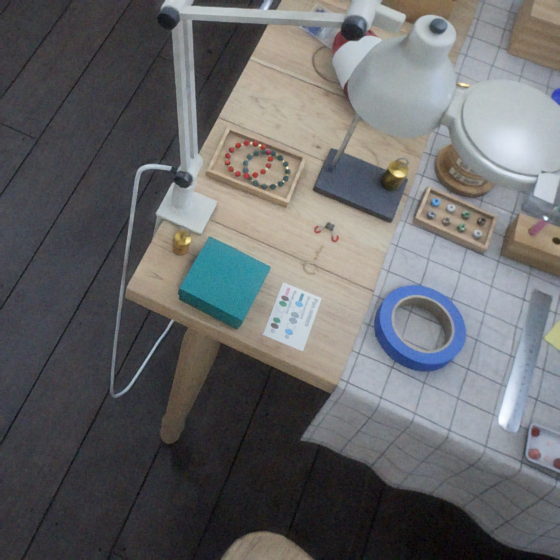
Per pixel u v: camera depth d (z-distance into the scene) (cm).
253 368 196.2
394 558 176.6
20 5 249.9
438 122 91.1
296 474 184.3
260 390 193.6
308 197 129.9
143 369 194.6
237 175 129.3
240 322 115.6
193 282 117.5
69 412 188.5
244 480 183.0
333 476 184.6
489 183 131.2
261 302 120.4
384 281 123.0
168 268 122.3
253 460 185.3
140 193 218.9
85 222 213.6
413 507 182.2
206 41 246.9
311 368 115.7
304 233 126.6
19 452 183.3
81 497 179.3
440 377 115.9
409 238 127.0
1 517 176.3
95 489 180.3
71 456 183.5
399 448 119.4
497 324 120.5
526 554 178.5
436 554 177.5
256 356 118.6
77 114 230.8
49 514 177.1
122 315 201.2
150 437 186.6
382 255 125.4
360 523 179.8
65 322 199.4
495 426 112.8
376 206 128.3
